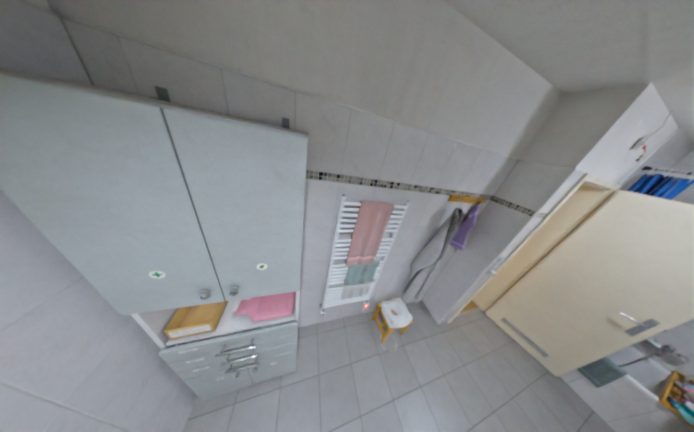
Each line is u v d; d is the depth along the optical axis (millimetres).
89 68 452
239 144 373
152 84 501
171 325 686
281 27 526
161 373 762
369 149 825
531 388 1494
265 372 1056
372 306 1783
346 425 1075
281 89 599
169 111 312
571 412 1397
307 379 1231
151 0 432
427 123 857
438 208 1242
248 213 465
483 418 1246
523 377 1562
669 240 1117
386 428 1100
